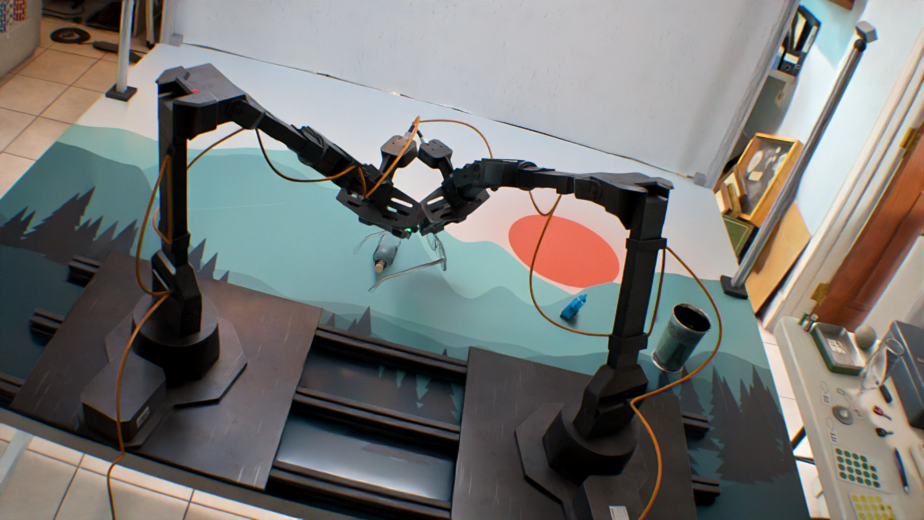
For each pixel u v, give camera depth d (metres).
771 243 3.172
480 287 1.500
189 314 1.017
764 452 1.324
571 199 1.853
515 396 1.241
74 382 1.024
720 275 1.761
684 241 1.839
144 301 1.077
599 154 2.085
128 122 1.643
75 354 1.063
